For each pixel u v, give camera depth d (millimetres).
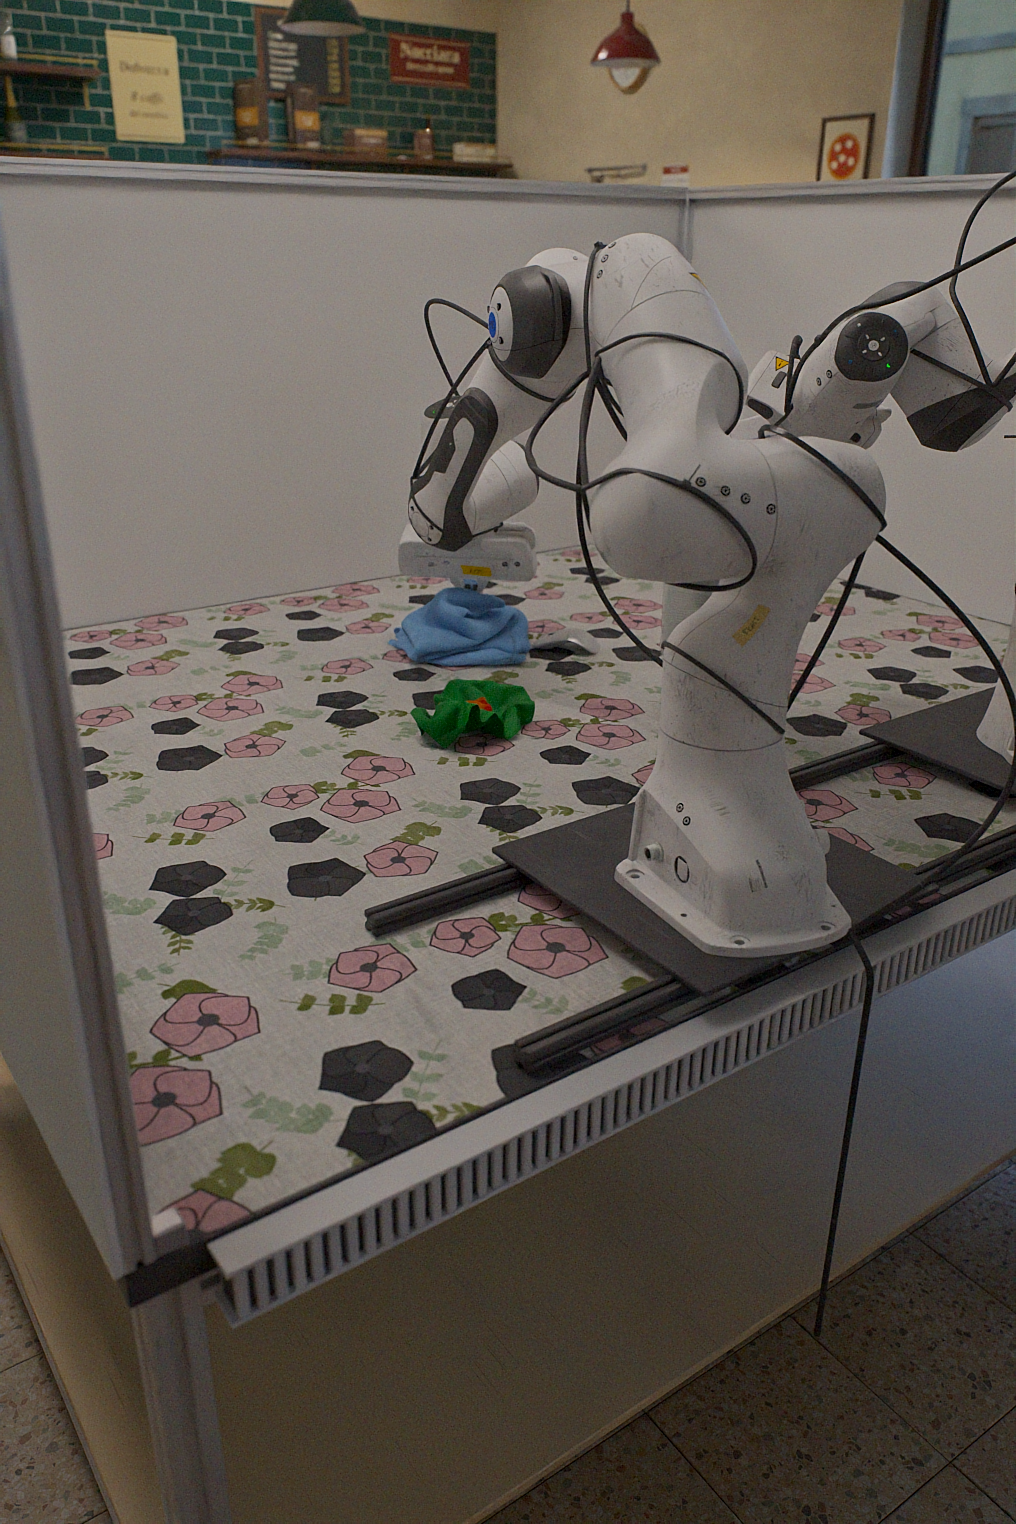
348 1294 1306
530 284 1107
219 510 1931
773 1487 1347
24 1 5432
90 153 5793
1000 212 1772
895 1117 1579
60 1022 644
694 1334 1262
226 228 1790
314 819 1249
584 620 1919
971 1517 1317
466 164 6717
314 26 4333
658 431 937
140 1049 892
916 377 1217
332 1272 754
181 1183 765
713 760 1006
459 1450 1138
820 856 997
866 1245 1376
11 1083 1628
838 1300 1587
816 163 5247
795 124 5292
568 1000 954
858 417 1230
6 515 519
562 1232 1391
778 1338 1531
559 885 1072
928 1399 1452
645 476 901
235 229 1798
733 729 993
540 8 6478
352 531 2085
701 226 2255
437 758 1400
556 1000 954
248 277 1834
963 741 1393
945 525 1969
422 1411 1176
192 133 6027
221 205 1775
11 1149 1510
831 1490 1344
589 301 1070
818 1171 1486
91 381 1751
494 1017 932
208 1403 785
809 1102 1606
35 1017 711
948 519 1962
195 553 1931
